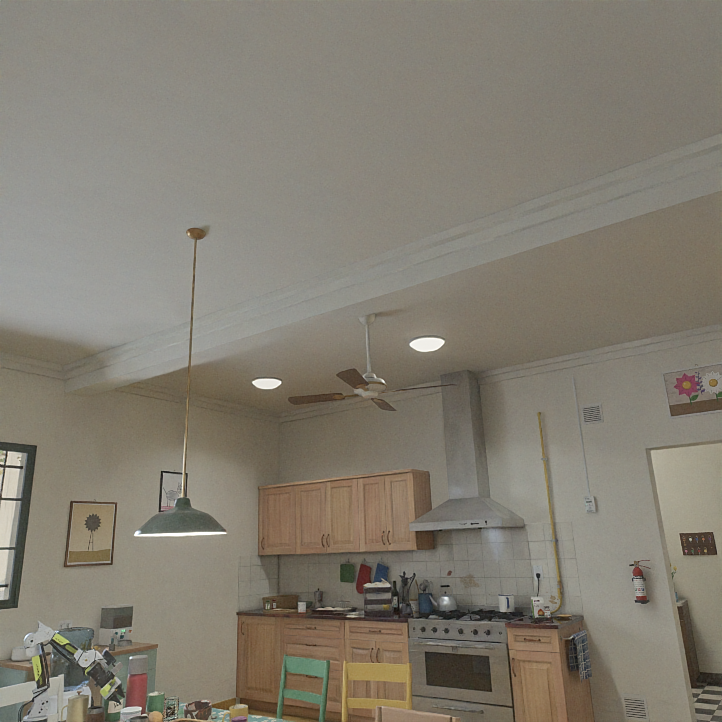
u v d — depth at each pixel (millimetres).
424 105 2322
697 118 2450
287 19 1924
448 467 5736
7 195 2797
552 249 3025
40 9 1857
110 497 5478
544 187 2889
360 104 2304
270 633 6082
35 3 1836
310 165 2659
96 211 2953
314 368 5645
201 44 2006
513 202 3007
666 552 4897
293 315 3880
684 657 4673
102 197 2839
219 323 4245
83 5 1849
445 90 2249
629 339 5149
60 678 3275
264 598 6579
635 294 4200
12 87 2159
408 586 5990
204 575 6143
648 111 2399
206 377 5807
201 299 4020
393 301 3595
